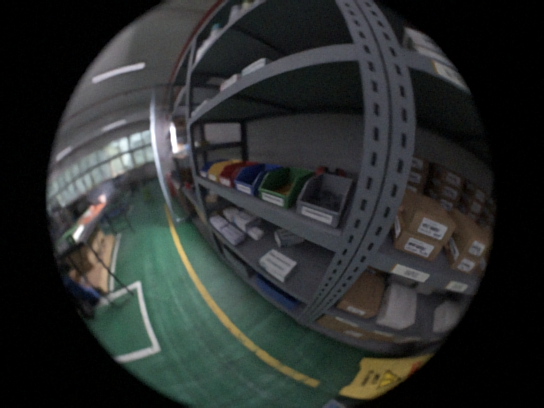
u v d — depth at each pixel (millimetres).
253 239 742
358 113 402
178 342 310
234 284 872
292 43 301
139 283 612
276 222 342
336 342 383
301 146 674
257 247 683
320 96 356
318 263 561
